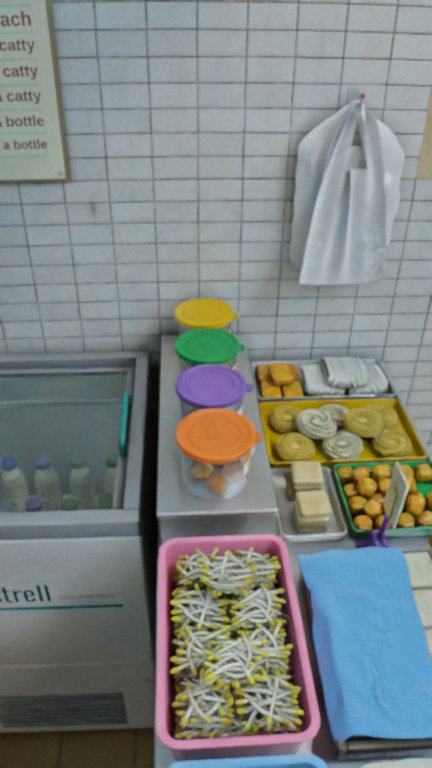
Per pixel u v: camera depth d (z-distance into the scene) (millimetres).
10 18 1120
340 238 1343
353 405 1453
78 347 1561
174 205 1364
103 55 1179
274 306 1527
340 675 835
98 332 1539
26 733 1577
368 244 1357
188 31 1164
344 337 1591
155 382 1638
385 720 782
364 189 1286
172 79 1213
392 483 1020
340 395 1487
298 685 828
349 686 820
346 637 883
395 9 1160
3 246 1393
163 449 1172
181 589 938
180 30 1162
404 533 1122
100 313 1509
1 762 1513
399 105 1266
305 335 1581
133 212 1367
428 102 1265
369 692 814
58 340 1545
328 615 915
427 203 1394
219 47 1184
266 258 1451
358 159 1267
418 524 1139
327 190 1288
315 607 940
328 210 1304
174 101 1238
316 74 1223
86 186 1327
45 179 1301
